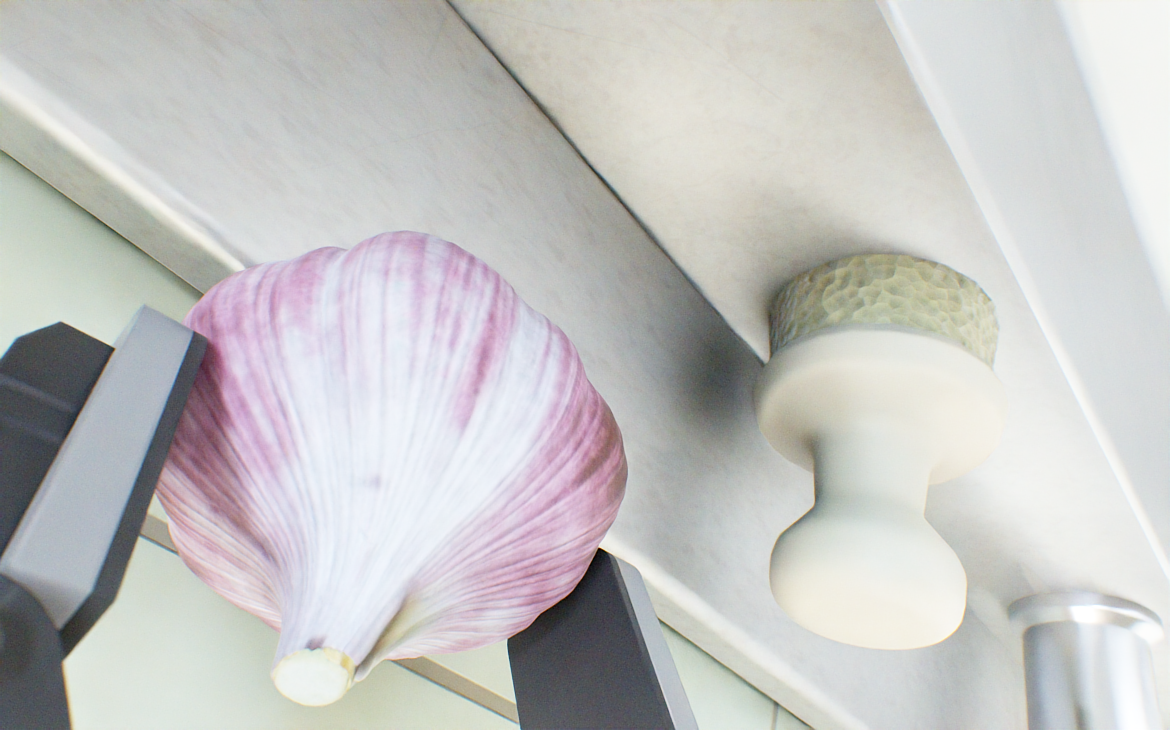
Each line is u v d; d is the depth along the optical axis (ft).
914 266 0.617
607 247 0.621
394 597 0.243
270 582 0.254
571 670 0.331
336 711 0.436
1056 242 0.719
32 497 0.183
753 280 0.693
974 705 1.019
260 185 0.402
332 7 0.464
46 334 0.224
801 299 0.656
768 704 0.766
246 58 0.413
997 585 1.030
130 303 0.402
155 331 0.239
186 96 0.383
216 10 0.405
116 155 0.354
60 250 0.383
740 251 0.669
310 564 0.241
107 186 0.361
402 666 0.473
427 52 0.516
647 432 0.608
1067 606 0.981
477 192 0.523
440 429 0.254
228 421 0.256
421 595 0.252
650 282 0.657
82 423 0.192
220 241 0.383
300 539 0.245
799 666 0.705
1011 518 0.890
